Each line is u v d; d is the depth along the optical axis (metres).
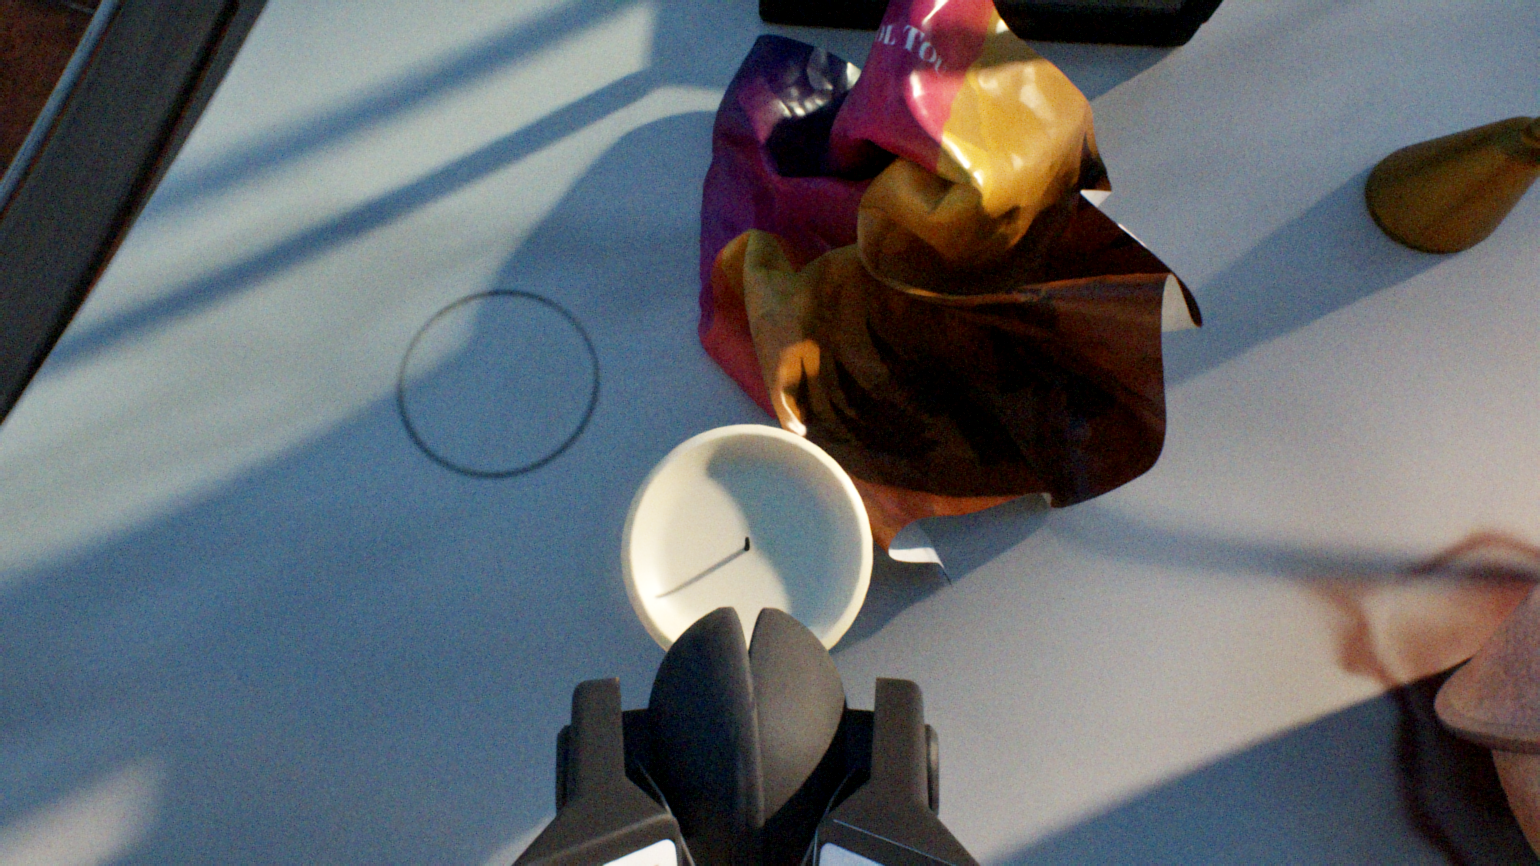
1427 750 0.259
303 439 0.277
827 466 0.191
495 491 0.273
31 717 0.257
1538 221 0.299
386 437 0.277
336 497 0.273
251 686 0.259
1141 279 0.215
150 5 0.643
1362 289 0.293
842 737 0.127
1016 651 0.263
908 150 0.222
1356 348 0.288
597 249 0.294
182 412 0.279
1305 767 0.257
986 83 0.241
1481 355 0.288
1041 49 0.315
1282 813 0.254
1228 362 0.287
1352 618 0.267
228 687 0.259
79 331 0.285
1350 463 0.279
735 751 0.116
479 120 0.306
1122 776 0.255
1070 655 0.263
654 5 0.318
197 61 0.636
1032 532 0.272
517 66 0.311
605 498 0.273
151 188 0.609
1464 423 0.282
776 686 0.121
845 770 0.126
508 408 0.280
